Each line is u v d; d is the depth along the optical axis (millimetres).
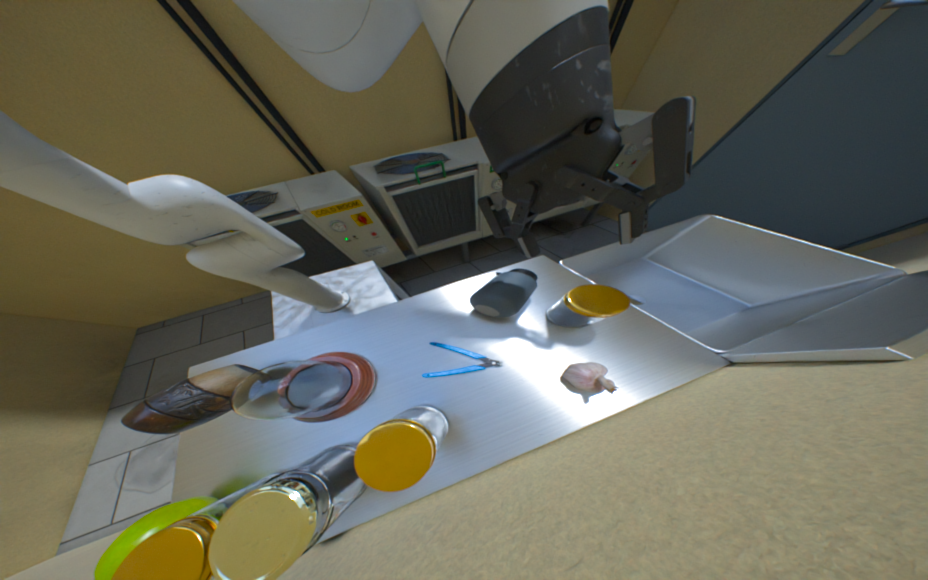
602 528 116
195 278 1259
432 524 172
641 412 228
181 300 1378
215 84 643
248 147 801
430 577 125
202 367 342
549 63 90
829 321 248
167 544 152
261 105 715
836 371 175
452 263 1539
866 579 67
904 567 67
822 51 701
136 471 918
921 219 758
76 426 1000
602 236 1546
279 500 159
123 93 603
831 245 944
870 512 83
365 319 367
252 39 594
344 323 367
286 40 99
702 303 510
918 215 757
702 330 442
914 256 472
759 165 950
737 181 1032
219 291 1419
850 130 750
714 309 497
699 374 258
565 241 1555
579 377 241
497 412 256
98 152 687
